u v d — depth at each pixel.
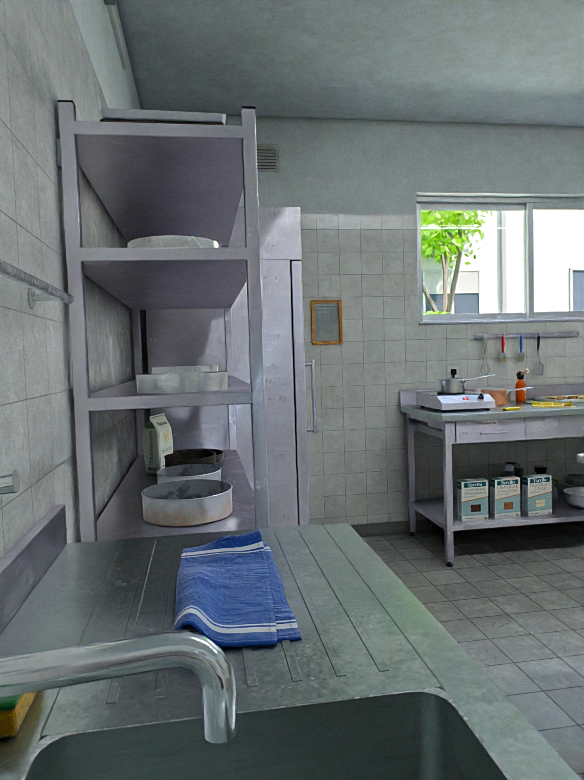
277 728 0.591
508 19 2.713
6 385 0.887
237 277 1.635
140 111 1.384
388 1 2.545
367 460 3.948
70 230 1.287
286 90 3.365
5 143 0.928
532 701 2.054
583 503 3.561
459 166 3.945
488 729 0.545
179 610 0.768
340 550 1.058
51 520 1.039
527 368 4.095
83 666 0.315
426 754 0.614
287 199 3.777
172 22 2.652
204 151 1.410
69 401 1.306
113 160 1.453
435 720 0.607
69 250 1.288
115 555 1.069
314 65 3.086
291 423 2.888
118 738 0.567
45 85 1.202
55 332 1.204
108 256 1.302
